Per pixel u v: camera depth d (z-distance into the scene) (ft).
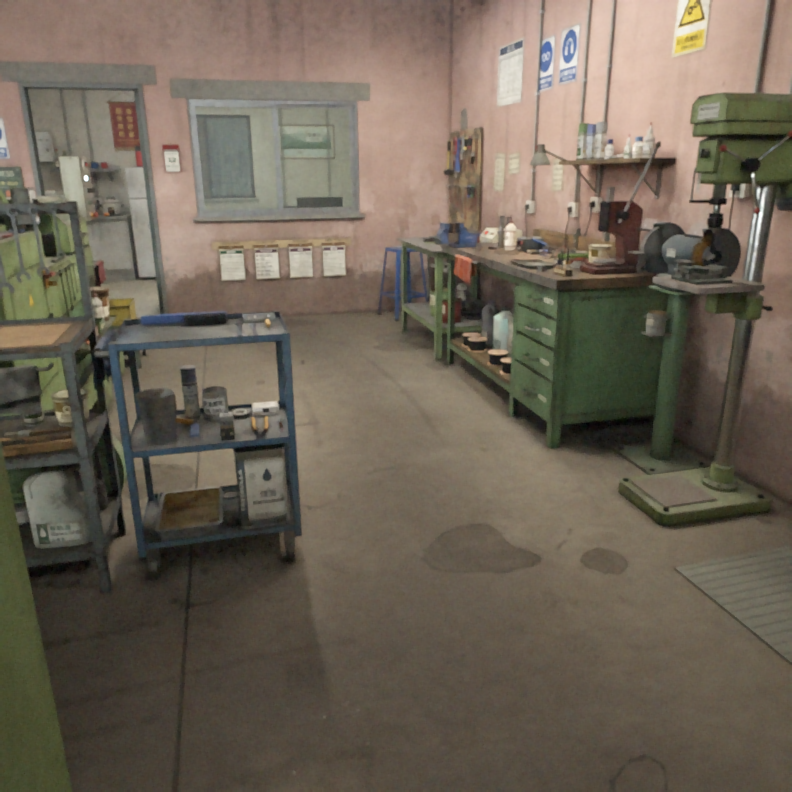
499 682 5.968
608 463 10.425
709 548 8.055
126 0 17.889
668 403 10.145
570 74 13.710
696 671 6.078
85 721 5.582
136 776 5.067
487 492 9.516
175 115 18.988
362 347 17.521
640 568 7.662
